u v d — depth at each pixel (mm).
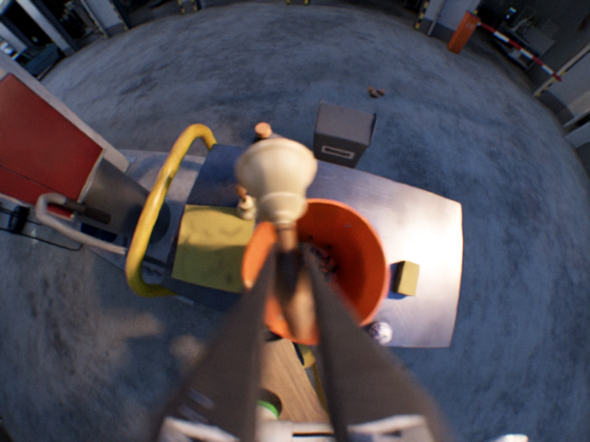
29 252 1353
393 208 652
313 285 102
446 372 1133
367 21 2995
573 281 1273
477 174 1724
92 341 1137
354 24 2857
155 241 1304
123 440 830
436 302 554
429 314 542
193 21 3151
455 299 553
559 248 1438
